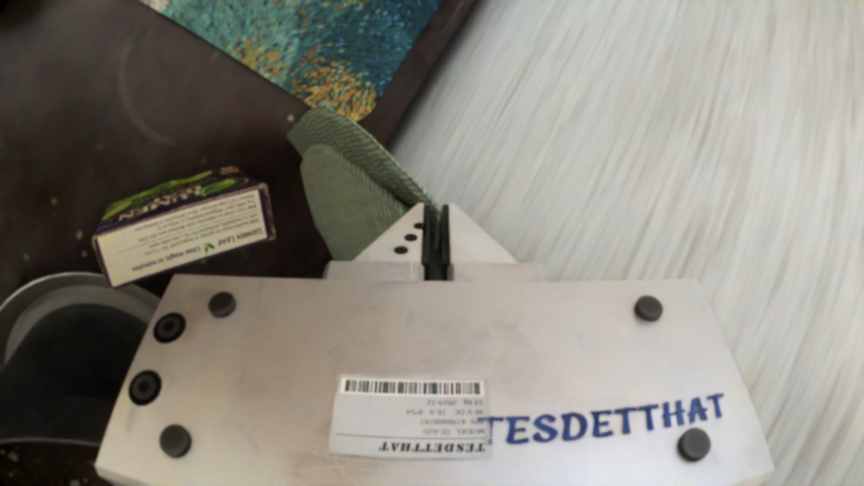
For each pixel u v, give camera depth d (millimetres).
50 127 160
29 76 141
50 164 166
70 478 96
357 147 154
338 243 192
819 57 127
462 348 76
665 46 192
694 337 76
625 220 177
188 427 60
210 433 60
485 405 67
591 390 69
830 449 86
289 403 66
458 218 130
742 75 156
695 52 178
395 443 61
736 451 57
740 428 60
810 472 88
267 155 252
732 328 130
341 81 262
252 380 69
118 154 193
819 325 106
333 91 261
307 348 74
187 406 63
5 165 145
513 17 292
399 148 319
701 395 66
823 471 85
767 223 132
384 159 143
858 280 99
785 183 130
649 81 192
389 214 155
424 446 61
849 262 103
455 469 59
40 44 139
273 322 78
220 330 76
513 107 253
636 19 212
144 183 208
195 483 53
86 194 186
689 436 59
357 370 72
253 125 240
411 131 318
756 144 144
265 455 58
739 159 148
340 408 66
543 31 262
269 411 64
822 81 125
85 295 195
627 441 61
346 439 61
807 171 124
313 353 74
